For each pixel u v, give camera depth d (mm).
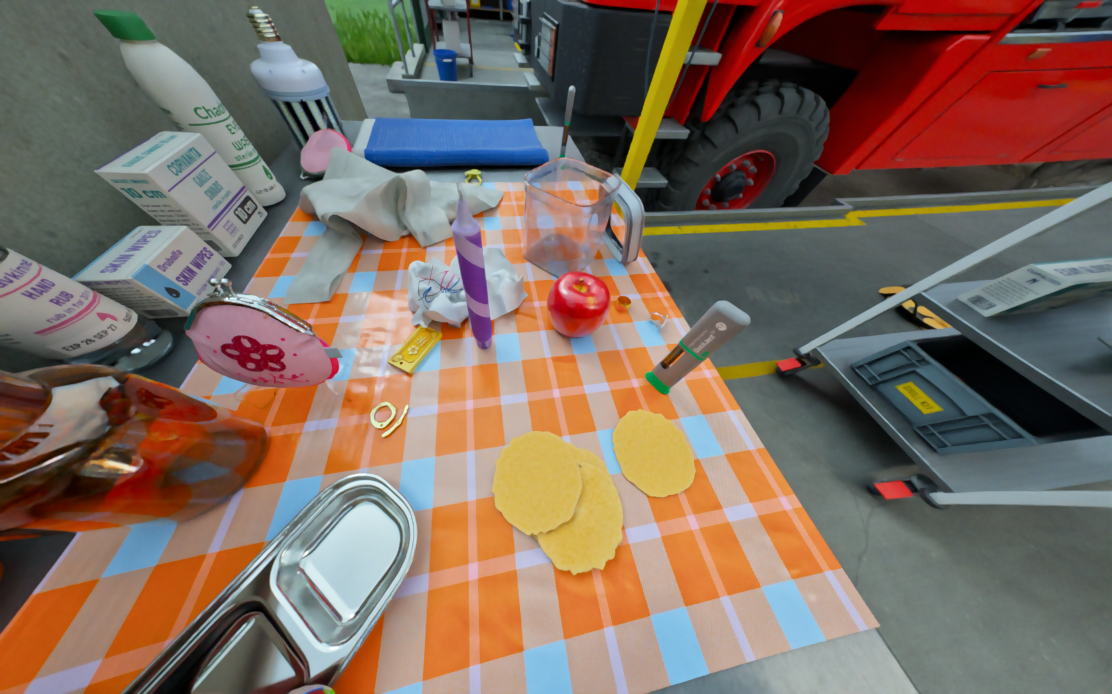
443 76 3296
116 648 176
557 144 702
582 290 306
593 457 255
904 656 700
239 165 404
